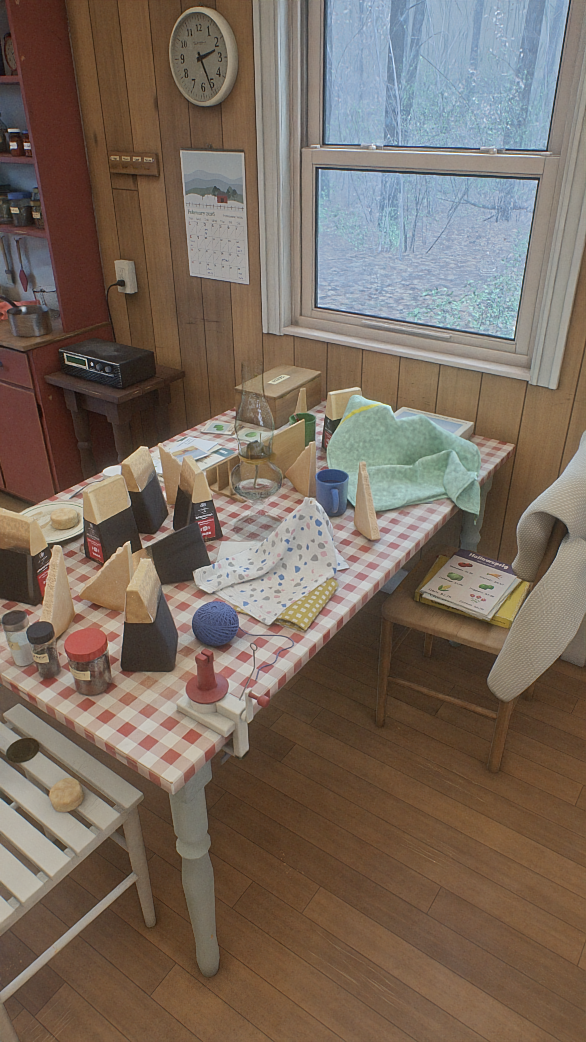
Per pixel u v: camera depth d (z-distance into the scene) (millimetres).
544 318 1961
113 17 2356
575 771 2012
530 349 2083
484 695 2271
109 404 2681
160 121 2425
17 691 1274
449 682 2322
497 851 1799
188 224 2539
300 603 1425
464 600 1881
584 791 1954
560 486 1502
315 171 2255
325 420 2055
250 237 2417
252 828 1859
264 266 2415
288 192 2303
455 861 1776
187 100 2329
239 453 1613
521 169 1903
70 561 1602
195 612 1346
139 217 2663
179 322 2776
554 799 1932
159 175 2526
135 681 1269
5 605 1462
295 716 2197
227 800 1934
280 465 1912
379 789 1962
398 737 2122
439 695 1986
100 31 2409
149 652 1264
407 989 1520
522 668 1603
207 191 2432
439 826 1862
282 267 2392
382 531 1707
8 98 2776
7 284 3286
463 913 1662
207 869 1355
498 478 2267
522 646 1584
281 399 2212
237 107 2236
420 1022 1466
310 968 1558
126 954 1586
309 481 1818
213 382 2809
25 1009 1490
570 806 1912
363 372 2388
